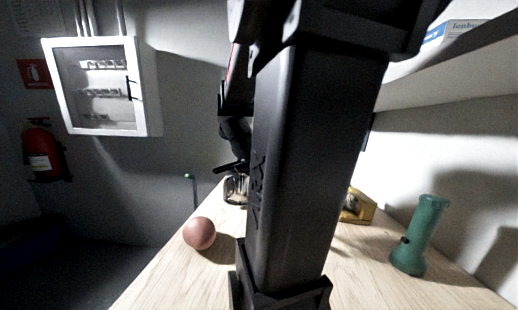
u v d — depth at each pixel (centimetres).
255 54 8.5
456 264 25.5
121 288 80.3
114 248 105.5
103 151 90.6
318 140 6.7
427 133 32.5
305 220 8.3
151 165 89.1
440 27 22.1
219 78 71.4
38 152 83.4
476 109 25.1
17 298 74.4
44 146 84.5
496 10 23.8
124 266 92.6
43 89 84.4
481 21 21.0
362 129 7.2
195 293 19.9
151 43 70.9
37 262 93.5
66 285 81.0
